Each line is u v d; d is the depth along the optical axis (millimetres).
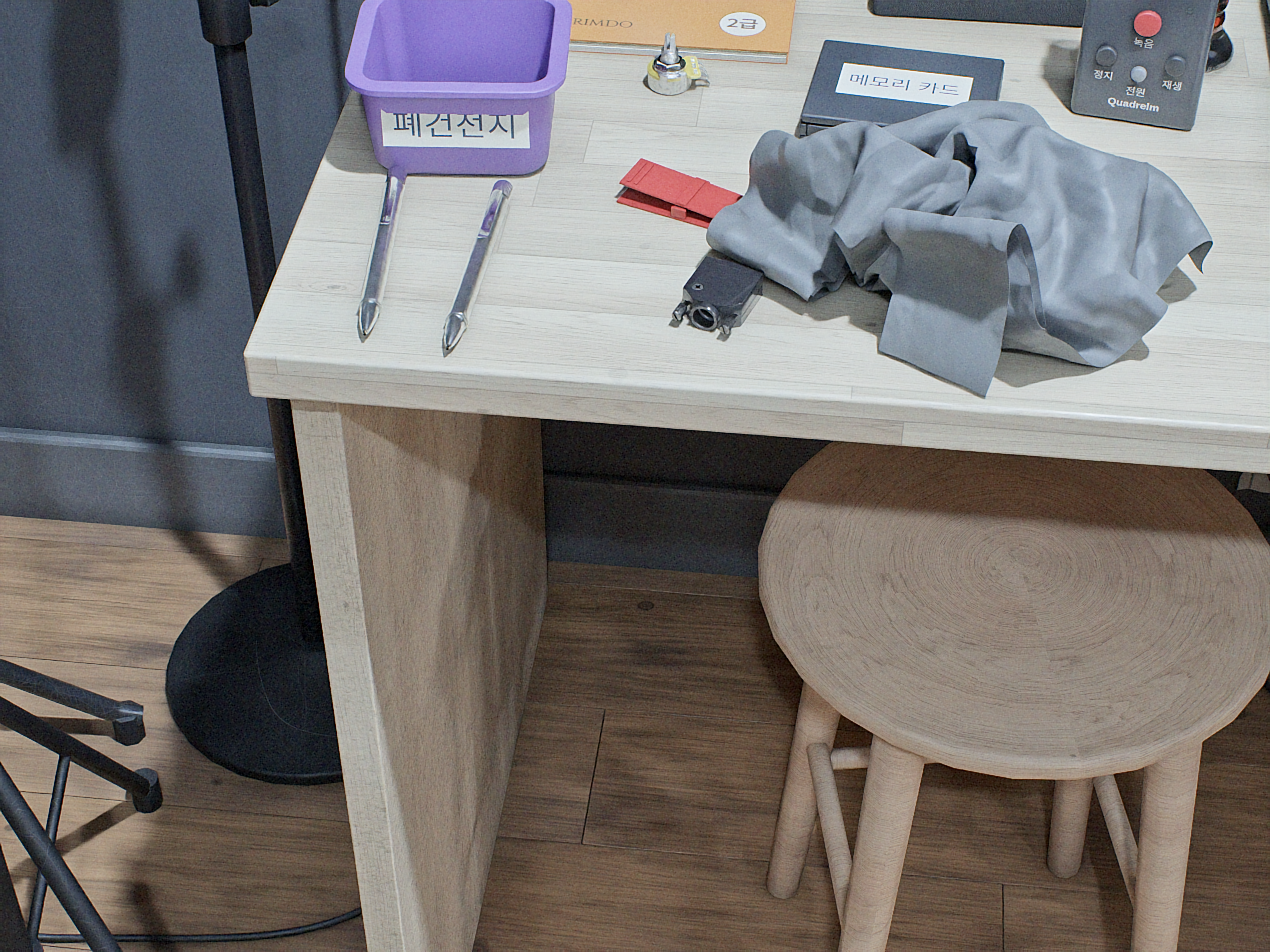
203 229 1805
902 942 1678
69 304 1876
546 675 1887
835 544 1356
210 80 1707
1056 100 1196
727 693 1870
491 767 1698
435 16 1171
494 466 1597
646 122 1182
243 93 1498
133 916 1699
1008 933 1683
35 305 1882
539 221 1114
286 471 1725
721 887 1717
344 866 1734
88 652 1910
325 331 1047
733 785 1794
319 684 1840
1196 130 1173
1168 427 996
